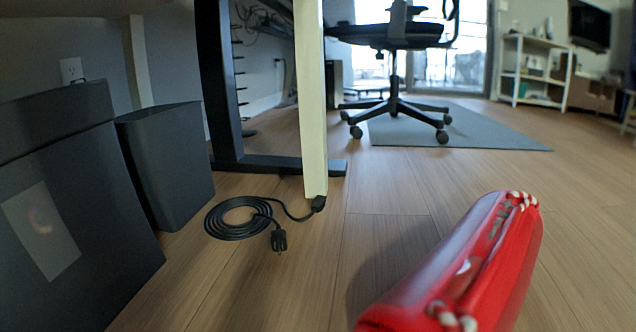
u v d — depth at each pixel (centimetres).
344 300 29.0
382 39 88.1
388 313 15.3
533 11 181.5
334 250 38.6
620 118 158.1
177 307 26.3
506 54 212.3
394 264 34.5
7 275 8.9
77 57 38.5
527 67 182.6
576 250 27.8
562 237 32.1
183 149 43.7
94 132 21.7
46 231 14.6
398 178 62.5
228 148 66.2
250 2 101.7
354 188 58.7
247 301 28.7
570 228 33.6
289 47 225.8
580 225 33.4
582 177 52.5
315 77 43.2
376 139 94.1
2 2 11.0
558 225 35.5
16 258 10.3
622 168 53.7
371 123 120.0
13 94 22.9
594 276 21.3
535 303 22.0
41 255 13.4
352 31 83.6
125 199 27.0
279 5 106.9
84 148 20.4
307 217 46.3
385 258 36.0
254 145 94.7
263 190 59.3
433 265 19.4
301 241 41.1
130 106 60.7
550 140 91.0
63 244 16.6
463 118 131.9
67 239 17.2
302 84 44.1
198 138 48.5
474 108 172.5
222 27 53.4
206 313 26.1
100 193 22.8
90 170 21.3
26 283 10.7
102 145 23.1
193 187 47.5
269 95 183.0
